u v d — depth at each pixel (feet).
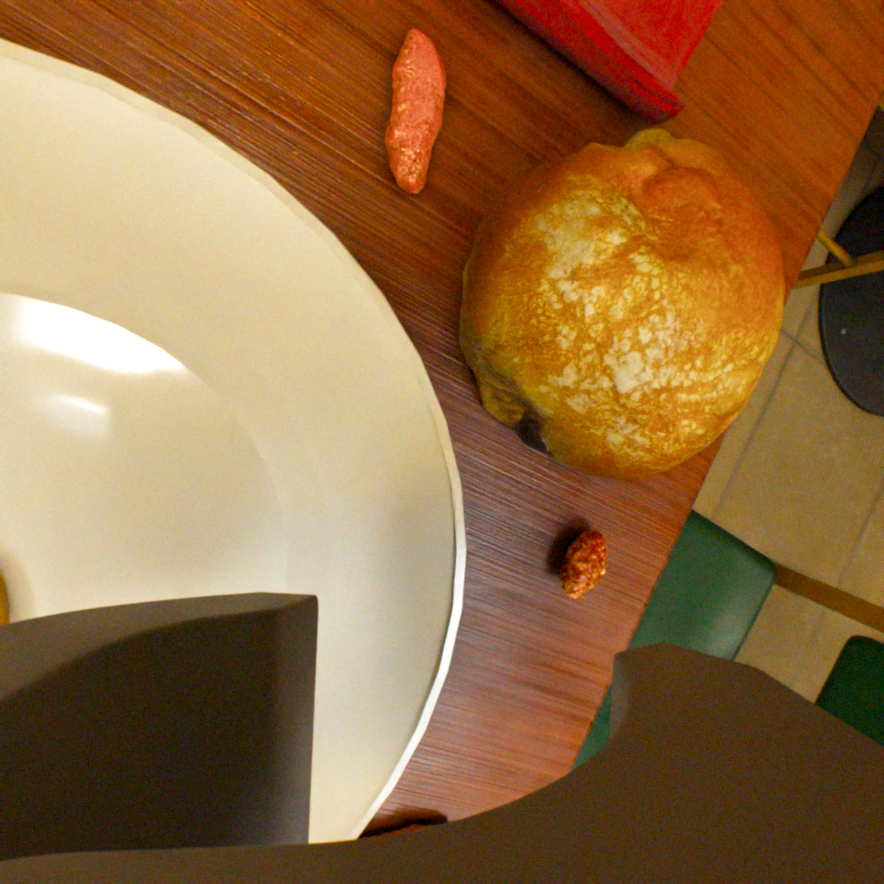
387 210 0.543
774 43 0.658
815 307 3.923
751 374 0.472
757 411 3.882
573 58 0.550
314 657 0.349
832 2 0.677
